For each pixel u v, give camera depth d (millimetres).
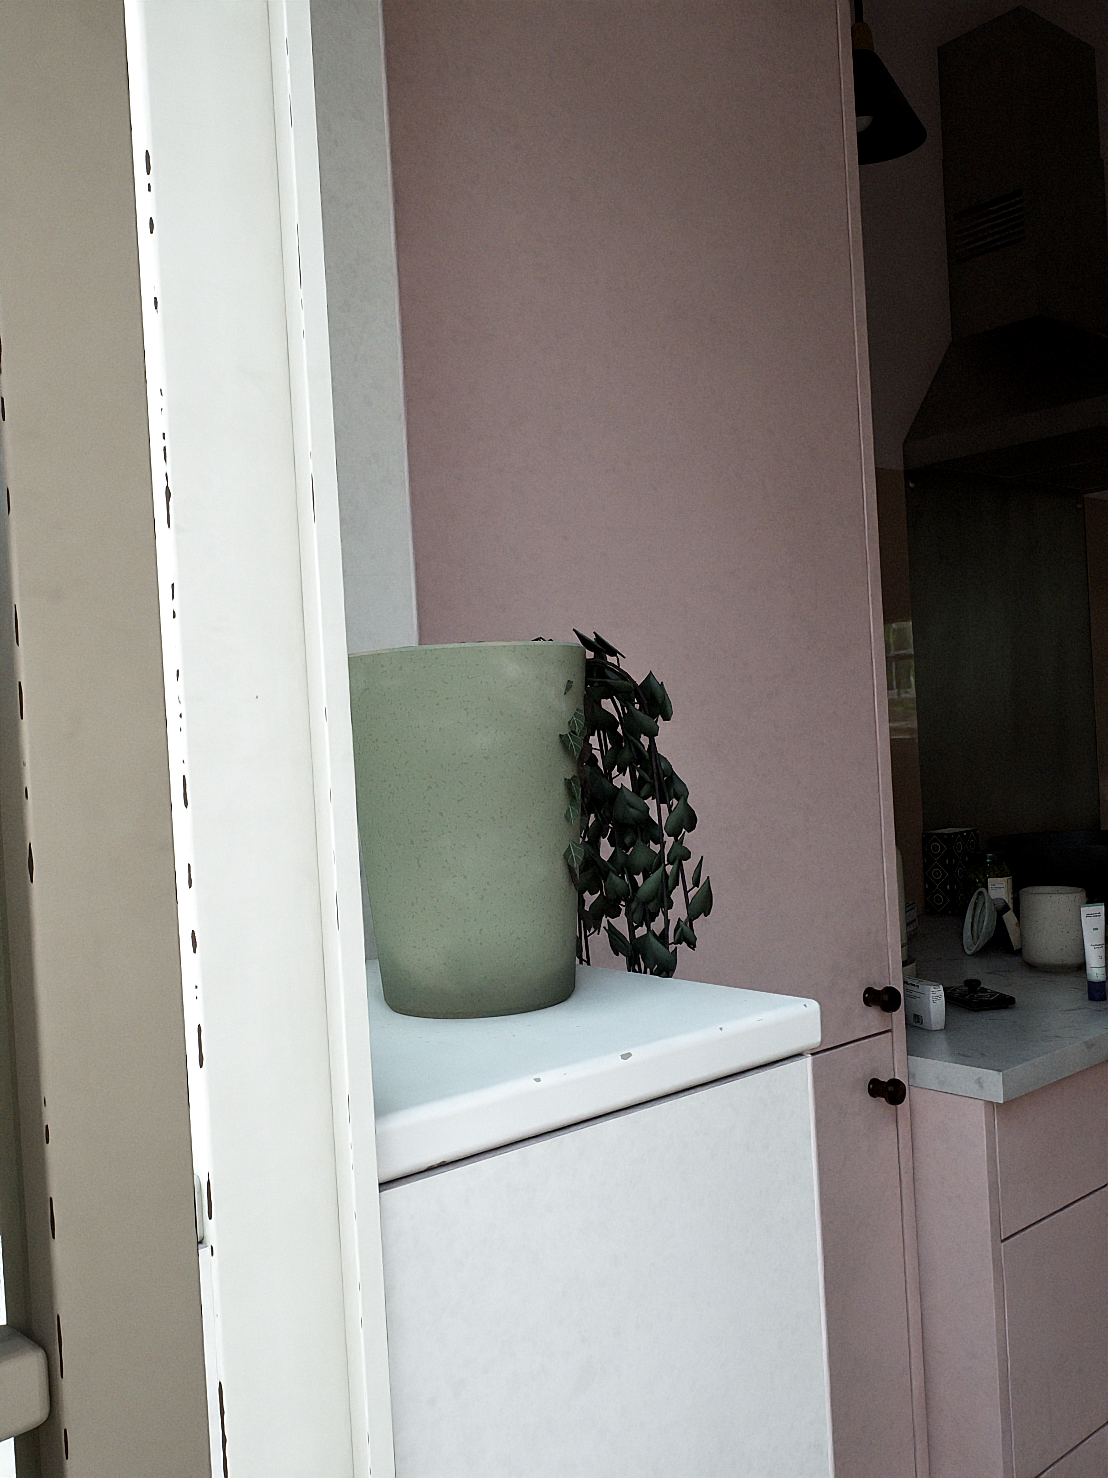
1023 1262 1299
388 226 883
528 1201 529
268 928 456
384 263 880
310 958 467
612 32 1101
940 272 2353
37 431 324
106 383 338
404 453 885
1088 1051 1348
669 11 1146
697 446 1153
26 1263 332
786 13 1249
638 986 713
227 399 452
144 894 340
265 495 460
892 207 2265
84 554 332
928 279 2329
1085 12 2723
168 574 439
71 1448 322
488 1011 653
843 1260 1250
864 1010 1281
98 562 334
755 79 1217
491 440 1006
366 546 864
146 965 340
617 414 1092
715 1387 595
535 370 1036
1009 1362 1278
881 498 2212
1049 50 2295
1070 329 2148
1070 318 2308
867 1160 1278
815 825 1242
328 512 463
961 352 2321
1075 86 2350
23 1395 318
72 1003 326
